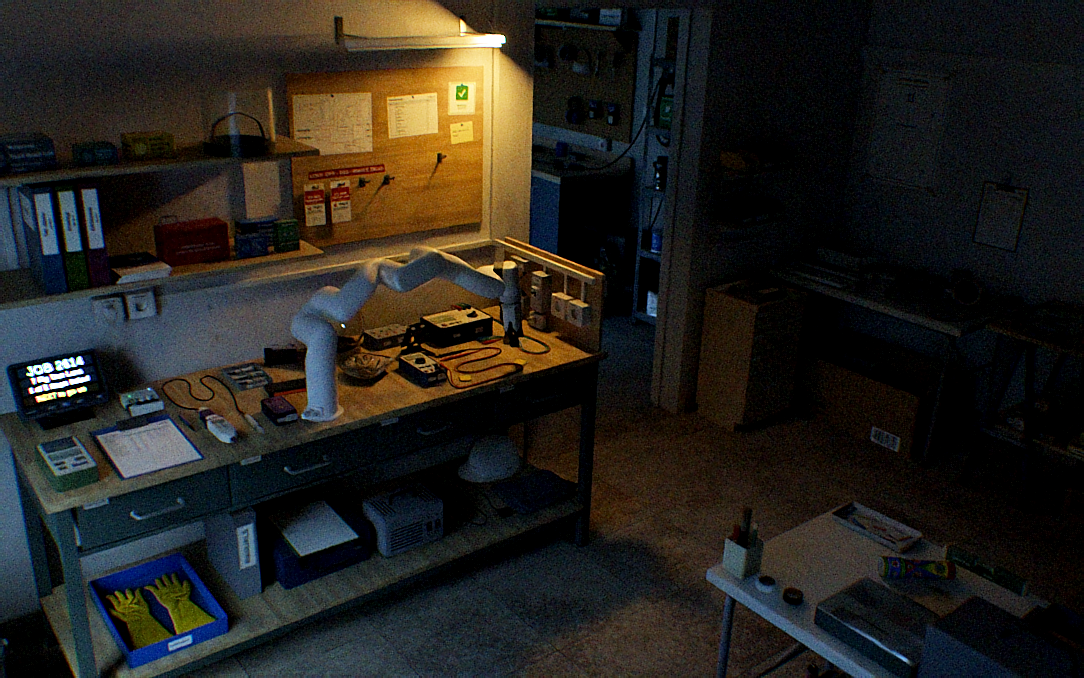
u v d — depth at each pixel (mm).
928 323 4444
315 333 2916
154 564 3326
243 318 3448
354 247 3634
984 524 4195
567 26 6816
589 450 3784
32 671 3167
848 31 5017
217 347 3422
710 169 4698
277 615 3159
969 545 4040
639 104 6575
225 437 2857
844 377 4933
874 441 4874
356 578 3360
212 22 3076
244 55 3169
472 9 3632
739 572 2537
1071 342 4045
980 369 4706
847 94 5173
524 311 3957
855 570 2595
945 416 4790
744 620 3527
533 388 3504
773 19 4646
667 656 3331
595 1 3969
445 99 3665
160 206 3152
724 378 4923
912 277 4994
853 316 5550
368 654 3294
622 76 6617
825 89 5047
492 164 3886
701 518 4170
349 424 3021
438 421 3280
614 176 6638
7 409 3054
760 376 4862
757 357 4797
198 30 3057
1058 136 4465
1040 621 2379
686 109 4629
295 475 2998
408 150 3635
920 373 5156
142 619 3084
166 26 2996
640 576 3761
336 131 3434
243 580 3210
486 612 3525
